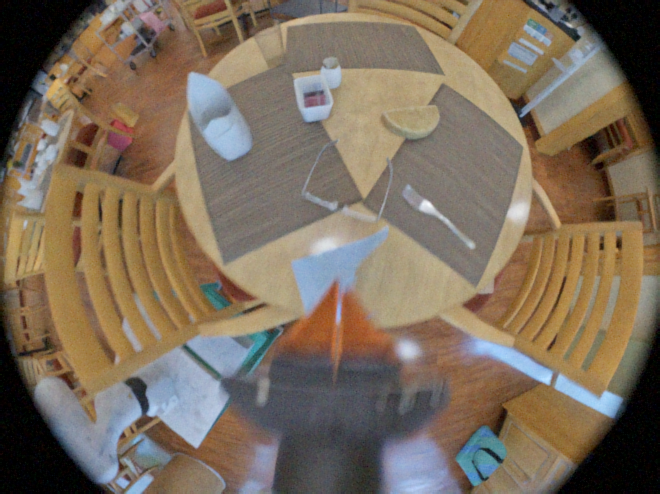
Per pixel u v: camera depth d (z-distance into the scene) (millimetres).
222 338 741
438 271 366
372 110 402
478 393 978
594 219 1083
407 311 360
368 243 361
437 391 78
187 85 1256
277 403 76
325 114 378
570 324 281
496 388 974
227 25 1361
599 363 149
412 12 431
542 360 287
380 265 369
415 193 376
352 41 431
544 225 1088
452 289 362
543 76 799
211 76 428
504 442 739
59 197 182
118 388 255
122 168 1188
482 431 877
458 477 865
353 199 380
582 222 1083
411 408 73
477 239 370
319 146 393
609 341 153
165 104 1242
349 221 378
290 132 397
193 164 397
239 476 911
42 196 422
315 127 398
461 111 402
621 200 869
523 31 508
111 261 296
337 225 377
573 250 361
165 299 395
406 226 374
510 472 518
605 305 206
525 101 1103
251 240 376
